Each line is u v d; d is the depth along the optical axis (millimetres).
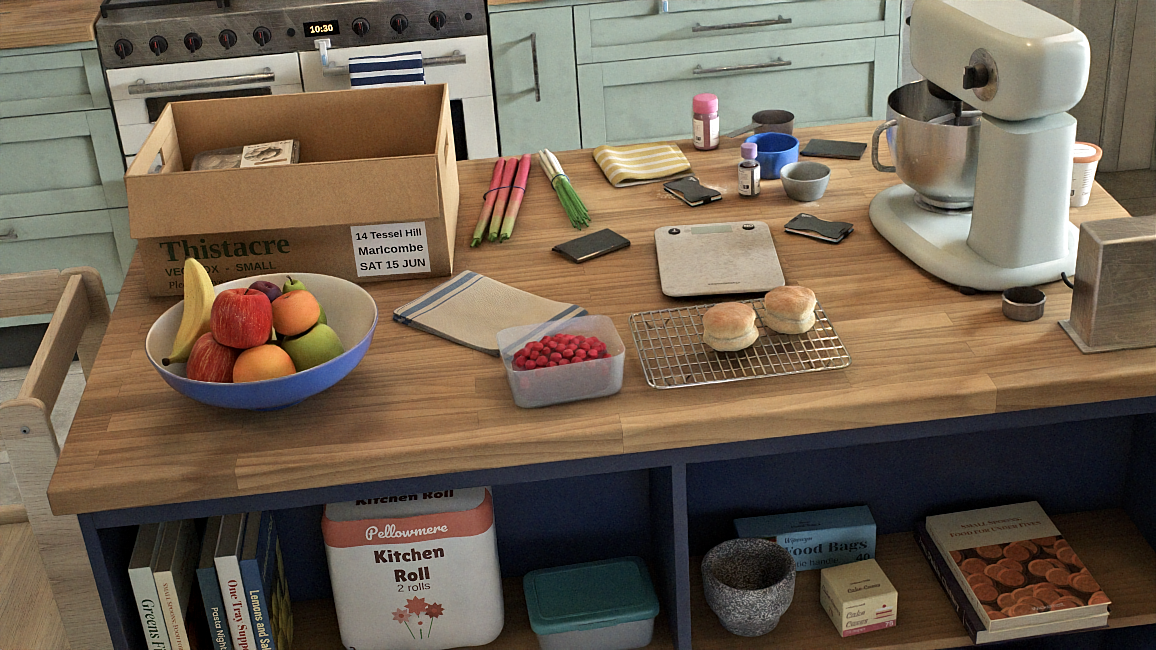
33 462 2015
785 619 2075
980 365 1852
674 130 3704
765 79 3665
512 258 2199
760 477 2158
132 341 2043
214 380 1822
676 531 1886
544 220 2310
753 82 3666
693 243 2165
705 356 1880
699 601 2120
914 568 2155
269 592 1946
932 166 2087
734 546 2085
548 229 2280
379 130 2360
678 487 1854
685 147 2537
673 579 1949
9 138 3528
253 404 1763
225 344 1804
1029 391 1810
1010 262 1999
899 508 2212
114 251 3701
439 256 2144
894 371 1852
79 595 2127
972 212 2050
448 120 2298
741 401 1812
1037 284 2008
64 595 2125
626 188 2400
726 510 2180
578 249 2190
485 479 1818
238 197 2068
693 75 3633
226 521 1938
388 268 2149
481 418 1814
